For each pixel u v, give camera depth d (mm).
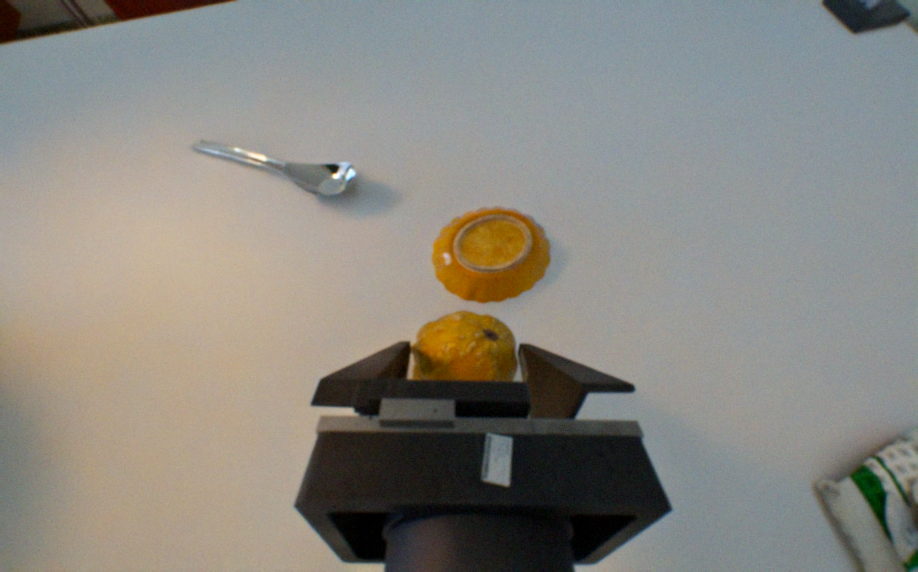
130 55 379
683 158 308
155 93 356
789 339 247
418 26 384
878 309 253
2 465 230
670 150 311
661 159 308
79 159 326
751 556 201
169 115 344
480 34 376
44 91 361
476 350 180
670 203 291
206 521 215
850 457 219
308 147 324
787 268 267
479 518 81
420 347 199
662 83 342
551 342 250
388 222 291
